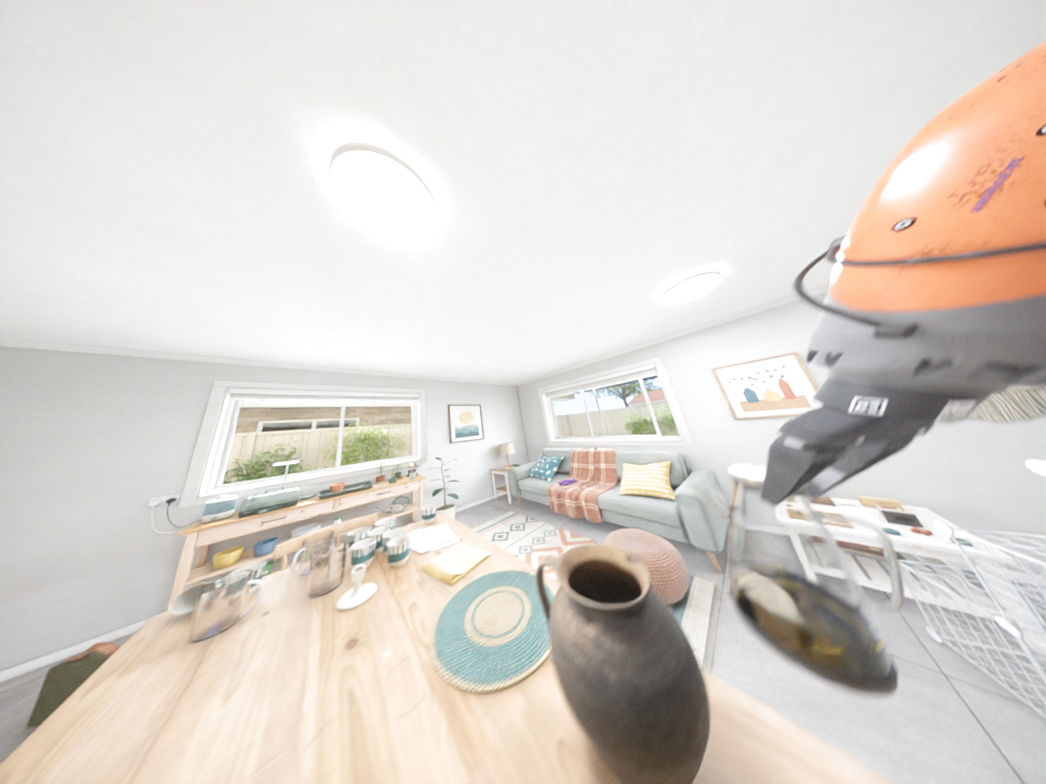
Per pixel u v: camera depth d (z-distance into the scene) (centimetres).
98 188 63.0
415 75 48.5
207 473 163.5
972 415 117.9
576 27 44.4
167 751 33.4
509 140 61.0
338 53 44.8
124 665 48.2
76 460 132.9
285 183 66.0
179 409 162.7
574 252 103.9
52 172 58.7
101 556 128.8
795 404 163.5
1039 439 107.0
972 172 9.6
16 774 32.4
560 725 32.2
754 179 77.9
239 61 44.7
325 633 51.5
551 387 349.1
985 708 66.6
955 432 121.5
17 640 109.7
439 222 82.8
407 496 240.8
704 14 44.3
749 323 186.3
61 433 132.5
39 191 62.5
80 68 43.8
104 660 92.2
